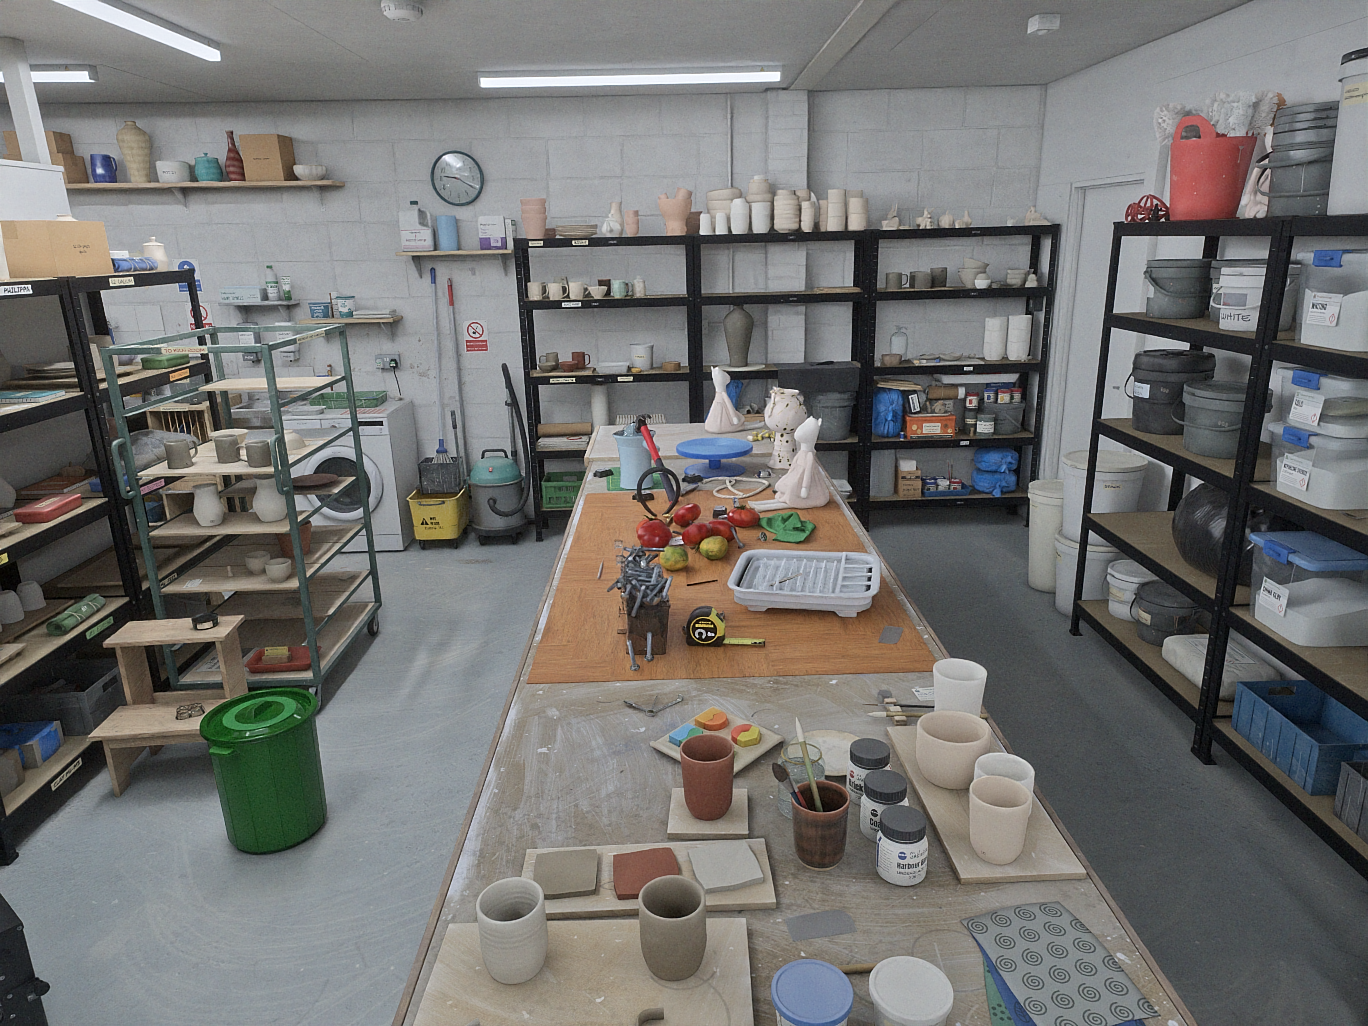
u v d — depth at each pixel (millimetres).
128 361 4031
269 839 2856
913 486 5750
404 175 5558
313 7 3287
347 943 2507
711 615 2066
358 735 3552
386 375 5901
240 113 5444
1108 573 4028
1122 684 3802
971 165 5611
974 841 1352
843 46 4114
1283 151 2811
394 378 5907
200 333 3939
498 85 4600
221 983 2389
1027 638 4242
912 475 5738
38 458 3733
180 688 3681
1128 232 3659
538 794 1558
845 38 3945
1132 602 3880
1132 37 4202
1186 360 3541
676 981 1148
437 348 5735
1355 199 2527
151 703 3441
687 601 2354
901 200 5659
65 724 3317
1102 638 4226
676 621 2234
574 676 1968
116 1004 2337
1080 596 4246
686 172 5586
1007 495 5781
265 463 3498
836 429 5640
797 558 2464
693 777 1430
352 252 5680
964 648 4155
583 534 2906
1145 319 3567
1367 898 2594
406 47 3984
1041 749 3344
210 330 4024
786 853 1396
